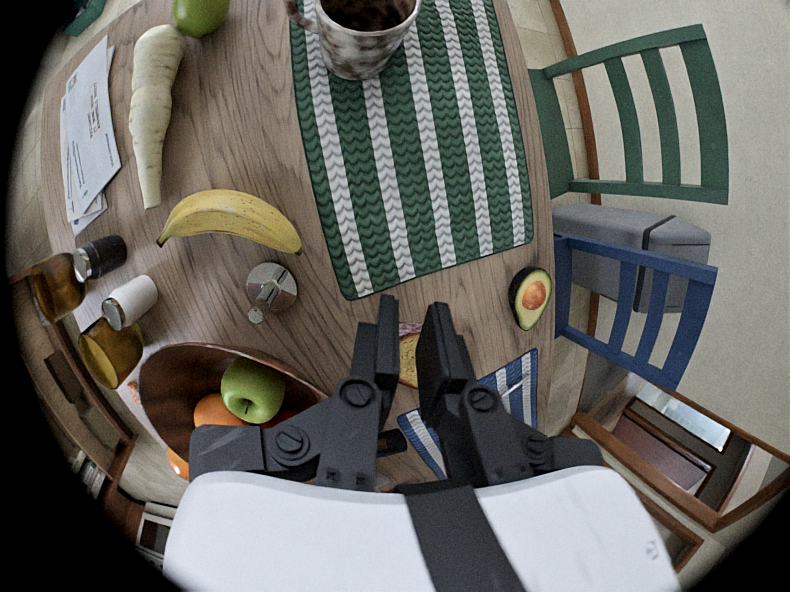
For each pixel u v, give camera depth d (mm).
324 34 147
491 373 376
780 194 370
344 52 165
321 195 242
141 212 160
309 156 230
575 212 1183
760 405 372
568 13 1045
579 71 1187
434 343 83
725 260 693
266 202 205
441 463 392
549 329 409
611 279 946
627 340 1377
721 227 696
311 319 261
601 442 1656
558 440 58
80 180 95
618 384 2438
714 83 262
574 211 1208
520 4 1038
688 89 659
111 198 134
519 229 337
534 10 1075
